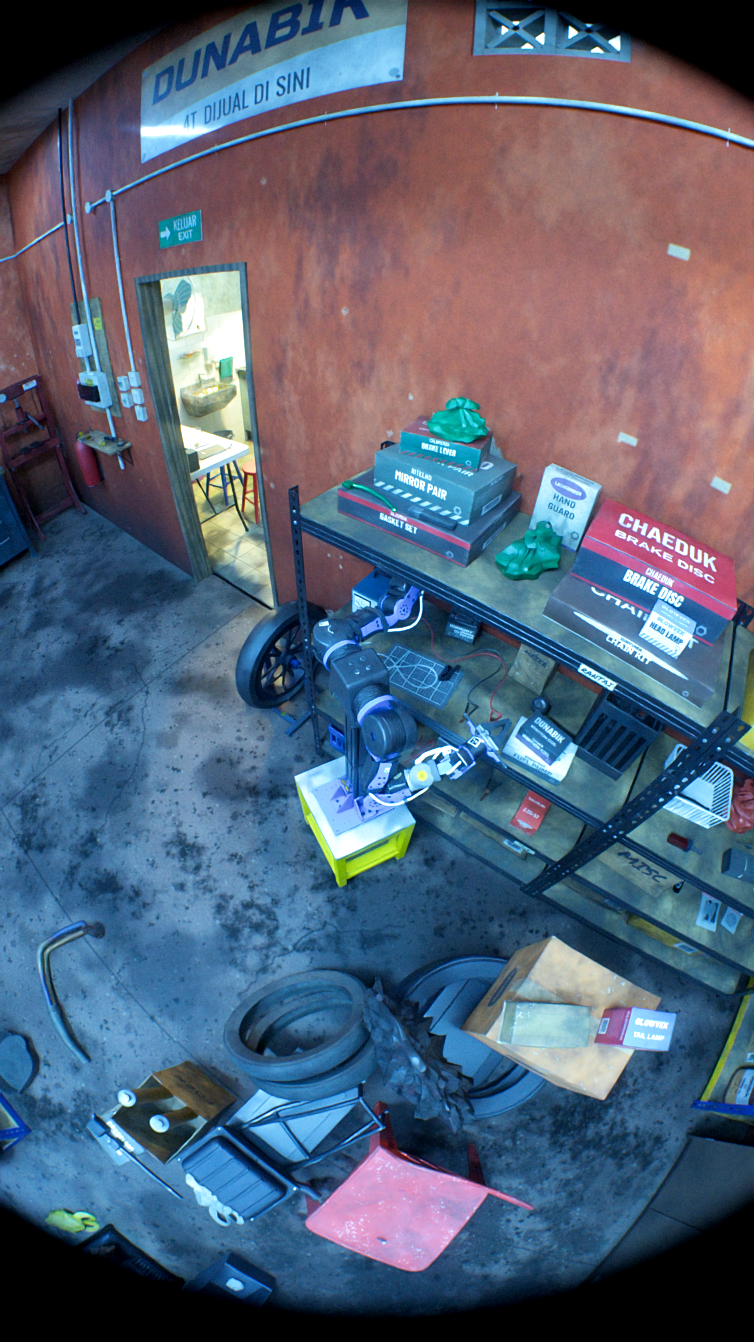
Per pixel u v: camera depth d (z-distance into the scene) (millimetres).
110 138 1011
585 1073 624
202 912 1722
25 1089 987
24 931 1505
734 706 857
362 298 1157
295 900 1799
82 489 3703
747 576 971
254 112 777
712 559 923
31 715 2301
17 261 2077
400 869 1917
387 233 963
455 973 1030
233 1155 785
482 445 1068
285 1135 947
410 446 1118
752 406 729
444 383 1209
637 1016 609
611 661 931
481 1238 746
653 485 1020
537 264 826
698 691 833
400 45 467
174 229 1289
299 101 708
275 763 2242
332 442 1617
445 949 1678
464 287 974
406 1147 1088
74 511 3803
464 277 953
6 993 1278
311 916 1756
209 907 1741
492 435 1141
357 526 1211
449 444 1070
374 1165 815
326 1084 982
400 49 479
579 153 557
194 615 2901
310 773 1711
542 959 813
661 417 899
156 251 1421
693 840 1162
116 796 2042
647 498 1052
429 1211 689
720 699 869
